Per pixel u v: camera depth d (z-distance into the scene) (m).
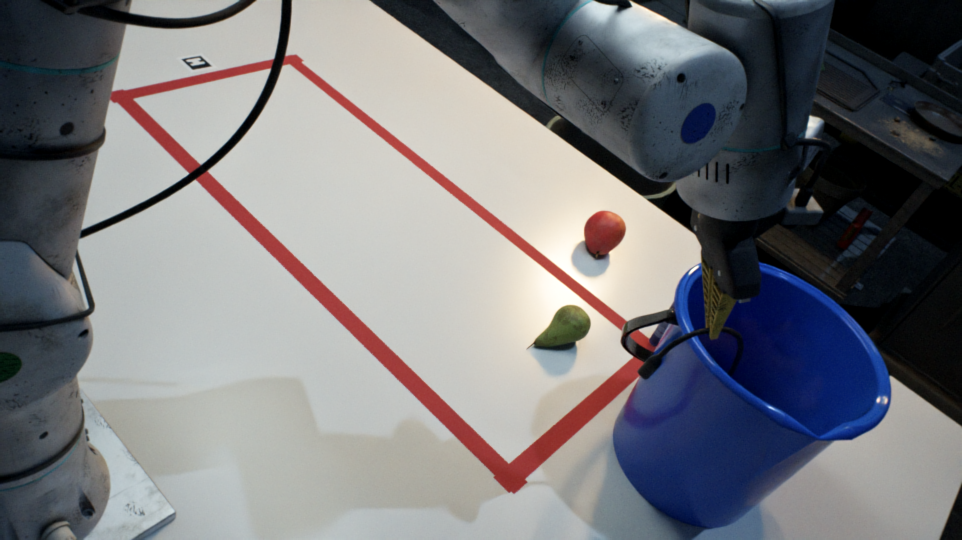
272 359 0.991
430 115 1.540
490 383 1.064
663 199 1.778
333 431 0.937
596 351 1.170
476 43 3.706
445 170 1.413
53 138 0.393
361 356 1.035
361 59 1.629
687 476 0.923
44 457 0.652
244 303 1.047
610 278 1.313
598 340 1.190
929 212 3.724
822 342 0.980
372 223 1.245
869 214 2.709
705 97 0.499
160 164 1.207
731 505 0.939
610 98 0.509
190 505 0.820
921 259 3.356
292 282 1.100
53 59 0.364
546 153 1.557
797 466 0.883
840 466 1.134
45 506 0.696
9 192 0.399
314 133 1.384
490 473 0.955
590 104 0.529
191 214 1.145
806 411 0.997
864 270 2.431
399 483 0.910
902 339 2.558
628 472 1.003
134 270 1.036
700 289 0.974
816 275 2.538
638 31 0.513
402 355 1.057
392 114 1.503
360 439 0.939
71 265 0.481
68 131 0.399
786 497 1.061
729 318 1.036
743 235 0.660
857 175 2.721
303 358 1.006
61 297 0.461
